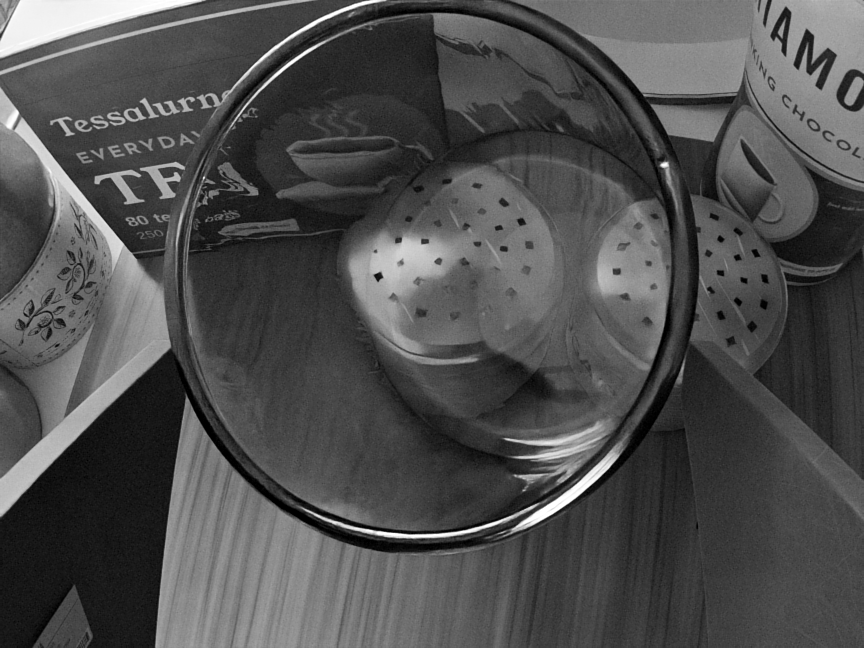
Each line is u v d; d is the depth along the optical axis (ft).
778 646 0.213
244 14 0.546
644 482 0.735
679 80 1.007
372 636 0.691
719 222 0.653
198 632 0.703
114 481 0.261
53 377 0.899
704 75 0.995
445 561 0.720
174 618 0.711
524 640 0.676
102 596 0.239
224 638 0.699
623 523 0.718
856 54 0.461
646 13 1.009
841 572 0.178
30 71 0.566
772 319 0.610
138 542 0.280
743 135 0.709
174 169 0.743
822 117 0.552
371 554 0.730
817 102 0.543
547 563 0.709
